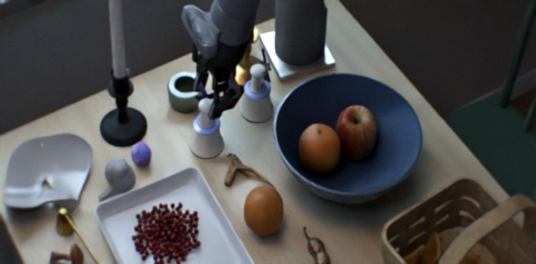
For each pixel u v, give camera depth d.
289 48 2.061
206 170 1.919
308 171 1.891
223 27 1.750
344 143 1.899
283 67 2.079
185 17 1.761
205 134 1.910
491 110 2.464
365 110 1.910
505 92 2.450
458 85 2.991
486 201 1.777
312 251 1.791
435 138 1.987
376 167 1.918
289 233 1.833
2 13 1.953
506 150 2.384
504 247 1.772
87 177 1.899
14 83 2.125
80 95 2.242
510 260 1.765
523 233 1.719
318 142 1.858
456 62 2.926
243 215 1.855
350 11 2.569
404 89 2.069
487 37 2.944
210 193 1.854
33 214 1.840
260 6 2.393
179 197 1.871
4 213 1.839
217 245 1.806
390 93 1.941
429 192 1.902
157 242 1.795
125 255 1.786
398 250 1.772
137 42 2.250
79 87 2.228
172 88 1.999
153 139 1.963
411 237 1.785
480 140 2.401
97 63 2.220
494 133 2.417
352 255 1.807
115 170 1.837
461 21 2.837
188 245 1.799
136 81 2.059
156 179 1.902
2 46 2.059
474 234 1.580
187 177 1.893
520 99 3.173
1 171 1.901
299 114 1.941
